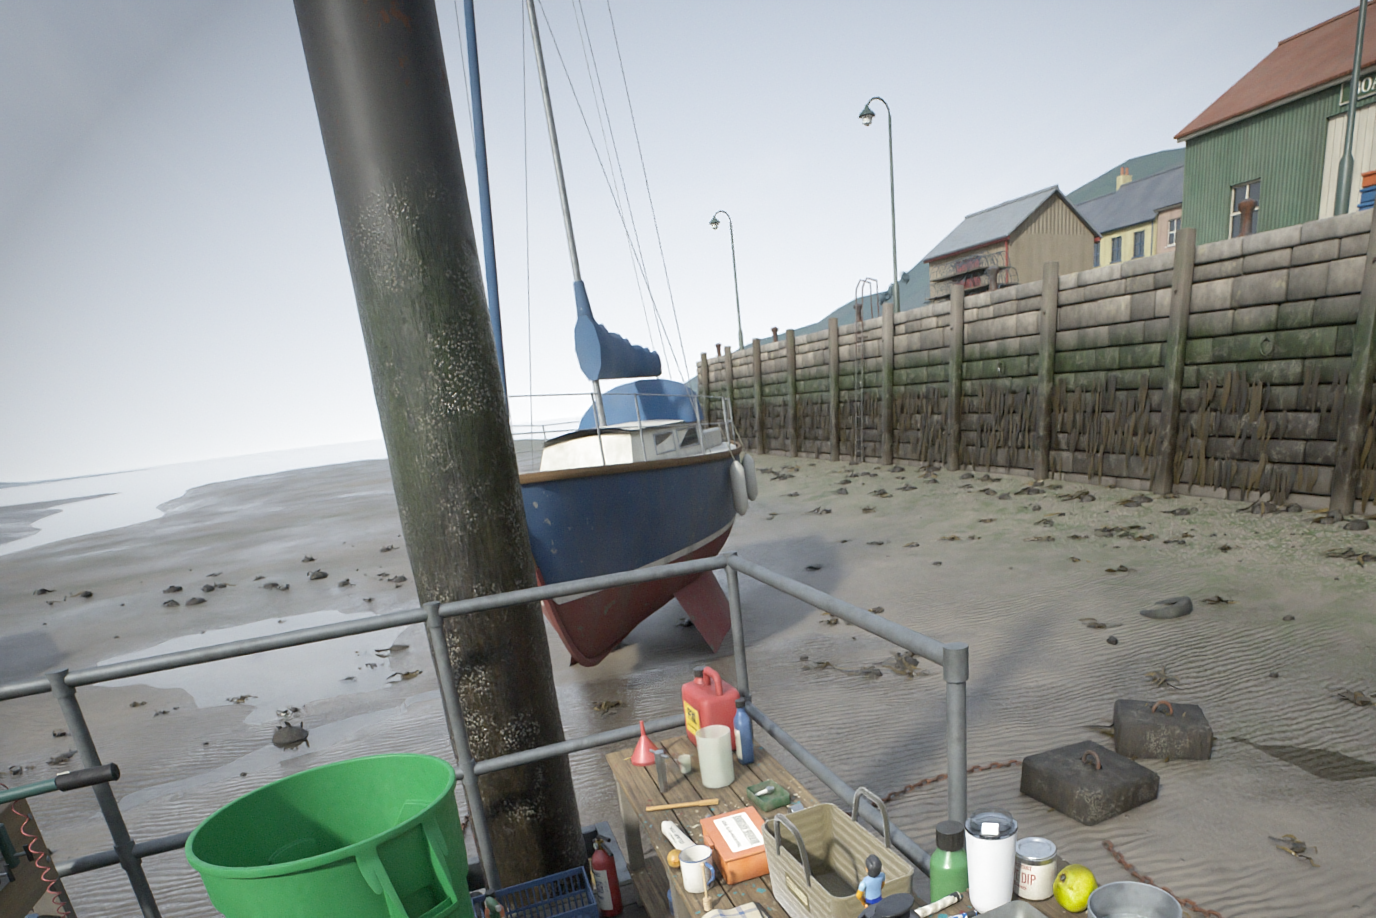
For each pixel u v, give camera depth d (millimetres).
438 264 2497
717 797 2555
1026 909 1299
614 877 3001
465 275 2571
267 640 2436
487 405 2701
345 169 2374
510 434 2838
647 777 2733
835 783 2460
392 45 2288
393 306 2488
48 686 2234
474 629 2842
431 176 2433
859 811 2317
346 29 2239
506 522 2823
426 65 2369
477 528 2751
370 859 1843
